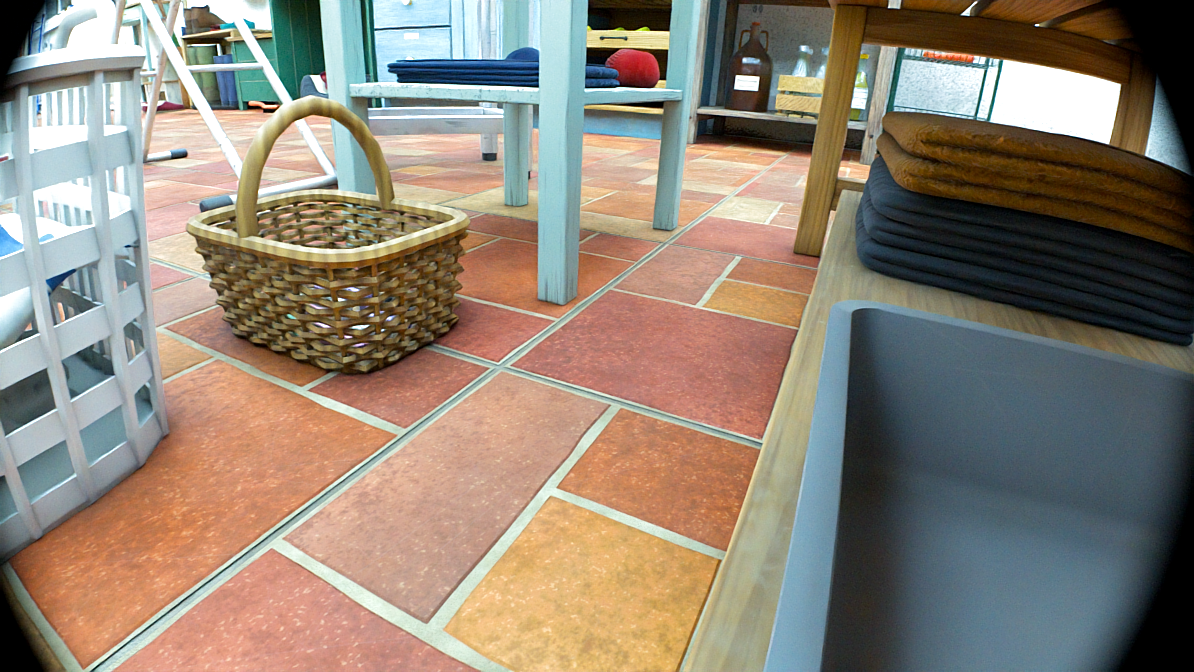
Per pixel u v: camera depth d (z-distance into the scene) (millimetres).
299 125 1115
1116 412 155
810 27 2198
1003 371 168
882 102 1752
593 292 635
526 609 256
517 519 311
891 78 2135
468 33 2325
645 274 698
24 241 224
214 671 213
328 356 441
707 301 623
